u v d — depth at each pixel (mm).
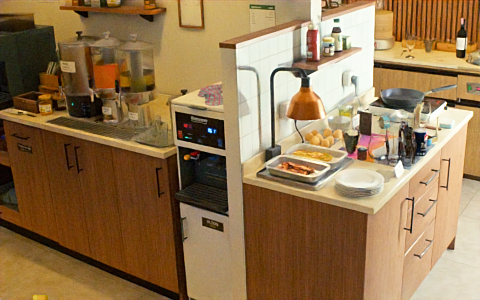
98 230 3402
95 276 3536
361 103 3506
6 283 3489
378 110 3265
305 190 2452
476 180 4545
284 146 2850
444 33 4933
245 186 2621
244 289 2825
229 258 2902
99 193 3288
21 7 4155
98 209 3340
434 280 3344
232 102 2519
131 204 3155
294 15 2927
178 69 3476
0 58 3565
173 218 3014
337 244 2431
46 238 3857
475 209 4116
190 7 3281
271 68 2664
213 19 3219
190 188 2970
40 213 3711
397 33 5173
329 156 2700
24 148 3590
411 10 5050
